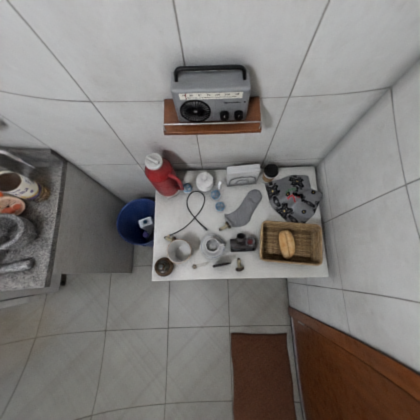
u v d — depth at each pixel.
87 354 1.665
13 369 1.666
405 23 0.570
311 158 1.099
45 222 0.973
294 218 1.097
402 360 0.710
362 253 0.830
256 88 0.676
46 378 1.645
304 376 1.474
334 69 0.630
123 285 1.764
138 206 1.568
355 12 0.526
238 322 1.697
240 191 1.132
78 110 0.753
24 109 0.767
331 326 1.081
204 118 0.664
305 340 1.420
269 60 0.592
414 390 0.686
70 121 0.804
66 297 1.751
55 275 1.641
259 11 0.496
